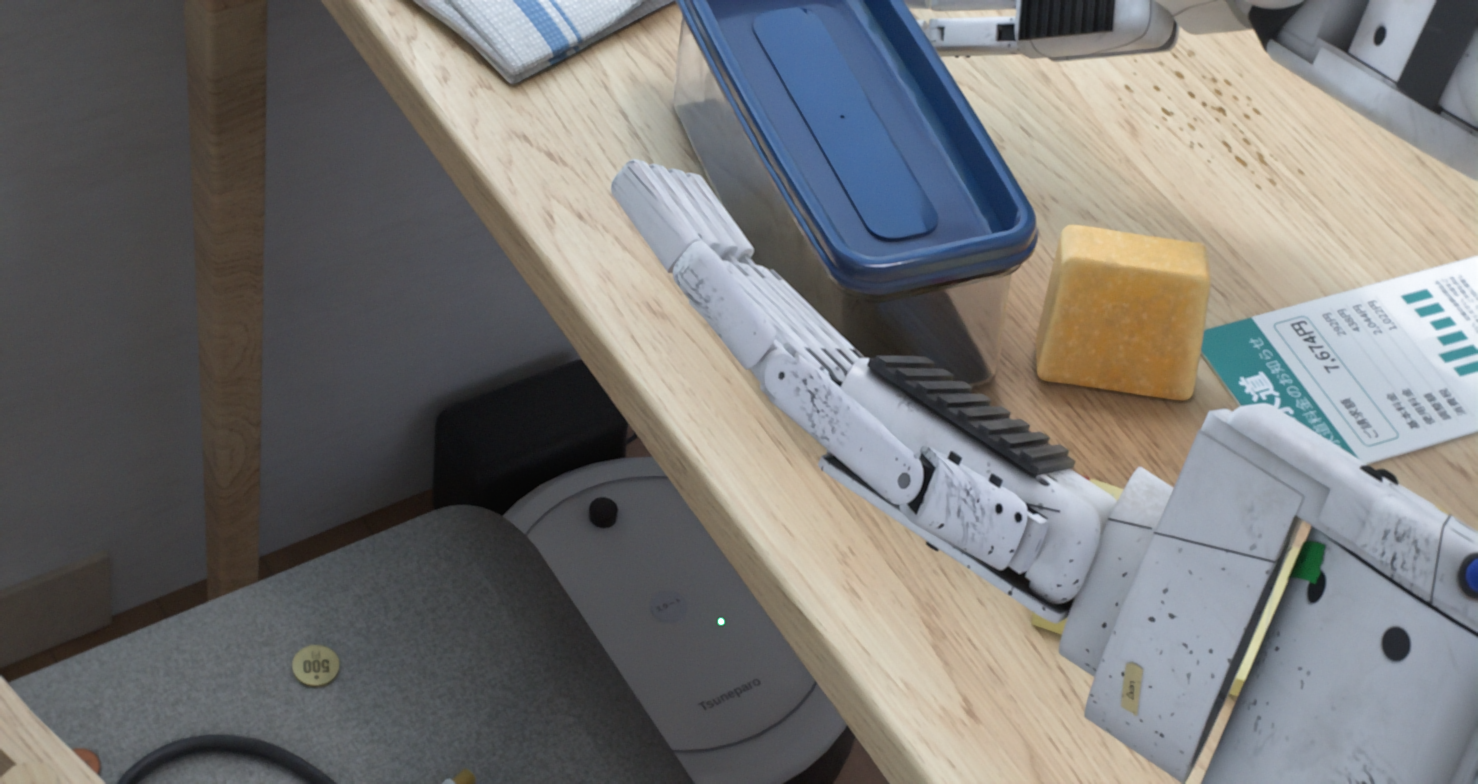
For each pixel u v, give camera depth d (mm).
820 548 1291
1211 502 799
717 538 1318
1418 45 1266
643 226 838
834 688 1255
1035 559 803
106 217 2023
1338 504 787
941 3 1480
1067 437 1363
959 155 1393
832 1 1479
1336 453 811
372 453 2293
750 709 2099
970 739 1222
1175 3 1370
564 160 1466
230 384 2030
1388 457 1378
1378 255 1489
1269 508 795
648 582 2177
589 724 1564
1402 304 1460
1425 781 780
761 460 1327
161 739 1522
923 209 1364
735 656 2134
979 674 1249
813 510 1308
